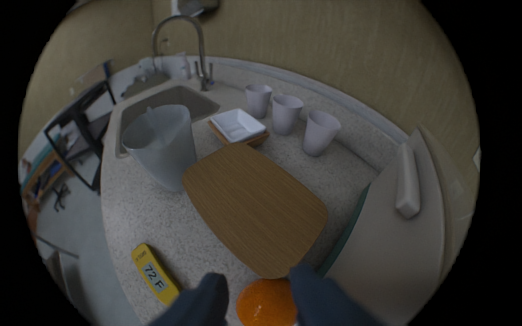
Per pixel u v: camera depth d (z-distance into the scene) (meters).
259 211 0.157
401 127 0.206
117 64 1.295
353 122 0.290
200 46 0.423
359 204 0.190
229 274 0.147
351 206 0.219
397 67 0.148
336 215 0.209
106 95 1.439
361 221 0.133
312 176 0.270
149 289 0.106
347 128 0.311
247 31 0.411
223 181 0.184
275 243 0.130
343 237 0.155
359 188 0.247
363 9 0.118
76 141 0.677
